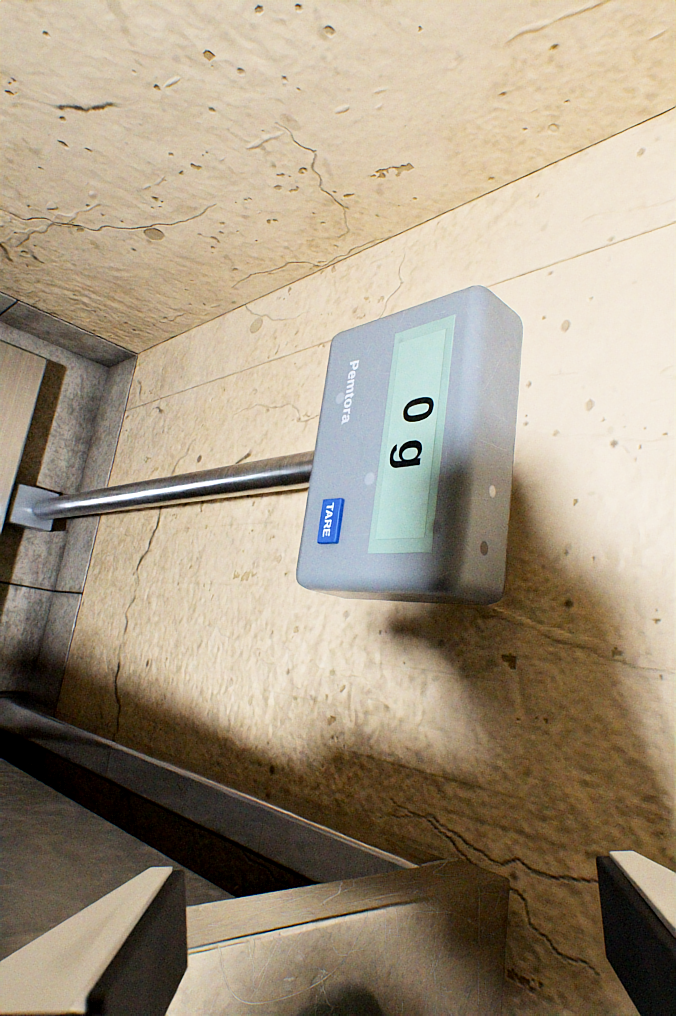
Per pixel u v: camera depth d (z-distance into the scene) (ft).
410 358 1.582
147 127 1.991
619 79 1.619
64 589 3.425
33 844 1.703
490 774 1.537
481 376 1.458
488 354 1.483
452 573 1.341
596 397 1.612
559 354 1.721
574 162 1.861
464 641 1.684
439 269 2.128
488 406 1.464
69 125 2.028
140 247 2.617
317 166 2.050
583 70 1.609
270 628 2.226
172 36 1.677
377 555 1.487
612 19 1.479
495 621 1.638
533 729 1.495
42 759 3.090
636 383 1.550
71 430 3.654
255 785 2.070
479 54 1.607
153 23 1.649
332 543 1.597
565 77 1.634
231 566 2.479
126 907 0.269
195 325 3.200
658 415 1.492
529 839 1.434
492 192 2.056
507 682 1.571
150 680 2.653
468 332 1.484
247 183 2.169
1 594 3.329
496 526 1.445
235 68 1.744
